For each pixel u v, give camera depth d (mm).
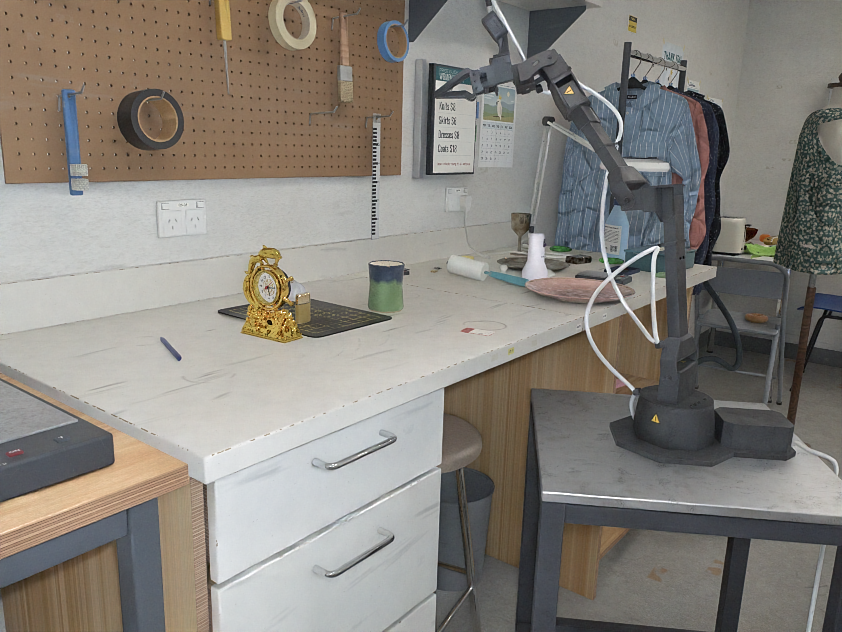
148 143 1332
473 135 2224
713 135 2558
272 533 957
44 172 1265
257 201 1672
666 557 2267
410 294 1698
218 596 902
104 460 757
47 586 1187
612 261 2236
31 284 1281
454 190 2264
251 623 954
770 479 1130
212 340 1261
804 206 2700
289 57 1649
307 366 1131
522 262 2203
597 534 1995
